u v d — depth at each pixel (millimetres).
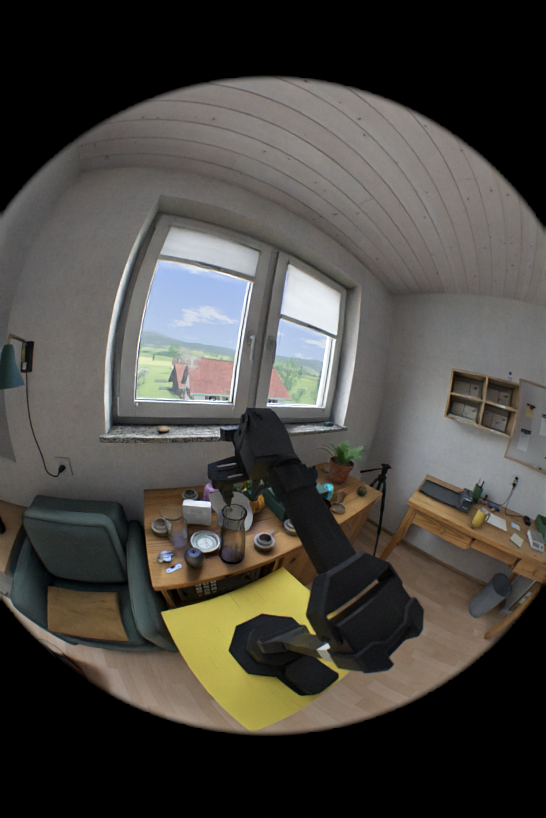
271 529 621
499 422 633
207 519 579
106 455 570
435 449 1125
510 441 539
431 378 1180
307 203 620
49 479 403
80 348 442
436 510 680
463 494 680
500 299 499
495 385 680
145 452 663
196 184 429
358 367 1272
